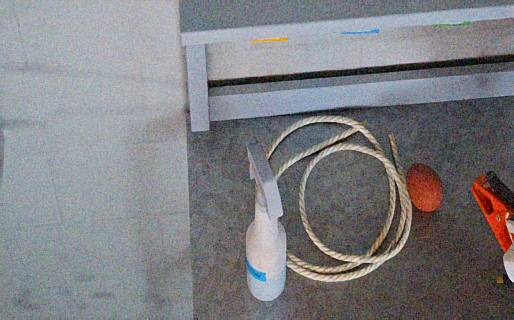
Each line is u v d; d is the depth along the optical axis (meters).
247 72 2.085
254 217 2.029
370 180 2.063
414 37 2.060
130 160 2.238
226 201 2.044
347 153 2.089
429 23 1.600
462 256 1.995
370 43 2.059
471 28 2.057
